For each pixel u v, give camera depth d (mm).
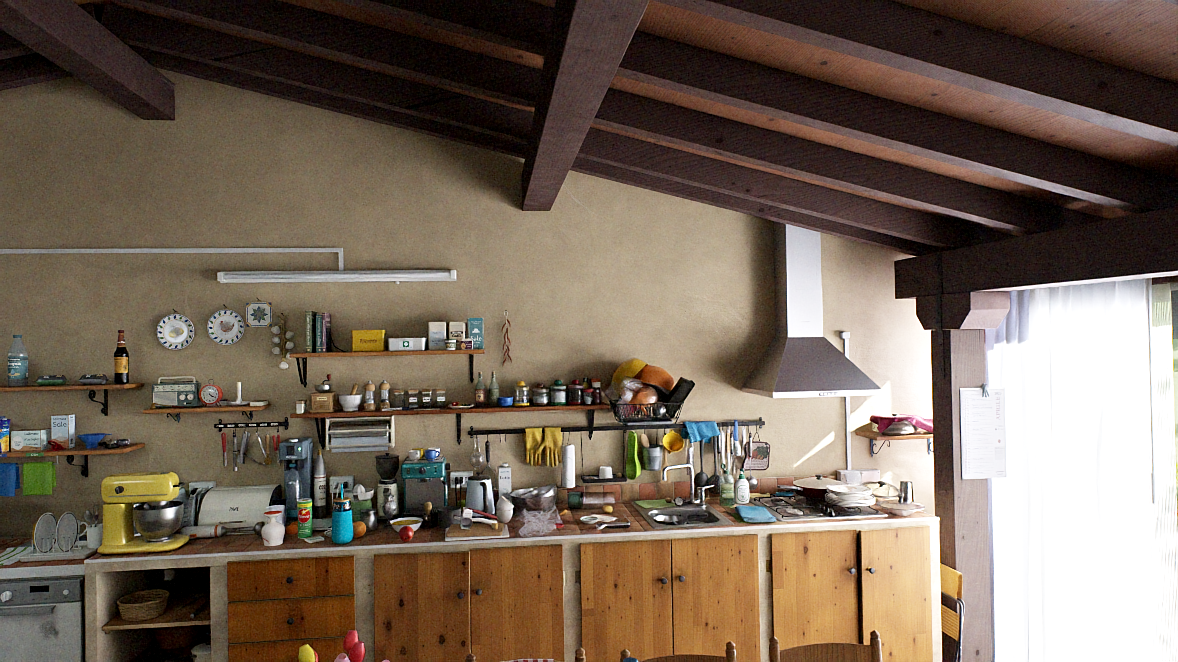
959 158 2668
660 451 4229
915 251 4206
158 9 2941
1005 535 3945
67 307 3960
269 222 4089
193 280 4038
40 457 3936
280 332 4089
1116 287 3228
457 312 4205
